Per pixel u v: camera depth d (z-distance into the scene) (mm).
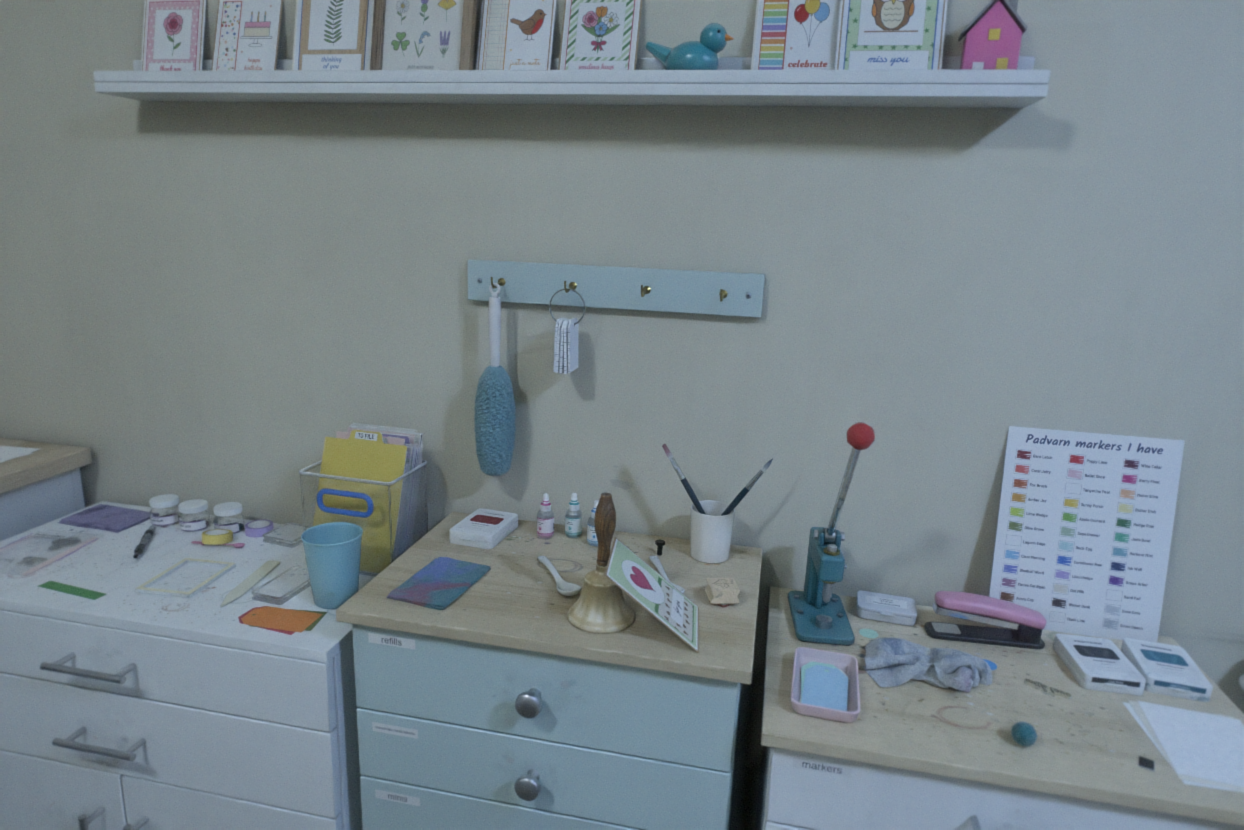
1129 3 928
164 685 1025
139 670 1029
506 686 926
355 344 1251
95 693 1055
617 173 1101
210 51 1188
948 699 908
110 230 1298
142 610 1038
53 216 1315
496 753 952
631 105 1076
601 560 921
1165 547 1039
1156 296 994
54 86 1258
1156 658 974
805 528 1163
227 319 1290
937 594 1047
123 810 1097
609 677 893
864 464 1122
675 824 921
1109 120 960
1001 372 1054
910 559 1140
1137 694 929
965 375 1065
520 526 1214
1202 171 952
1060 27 949
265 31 1145
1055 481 1061
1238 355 990
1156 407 1024
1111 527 1051
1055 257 1008
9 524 1288
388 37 1092
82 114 1259
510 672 920
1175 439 1028
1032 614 1024
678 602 943
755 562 1116
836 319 1084
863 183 1036
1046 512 1066
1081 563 1062
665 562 1105
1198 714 896
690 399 1154
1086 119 965
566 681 907
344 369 1265
